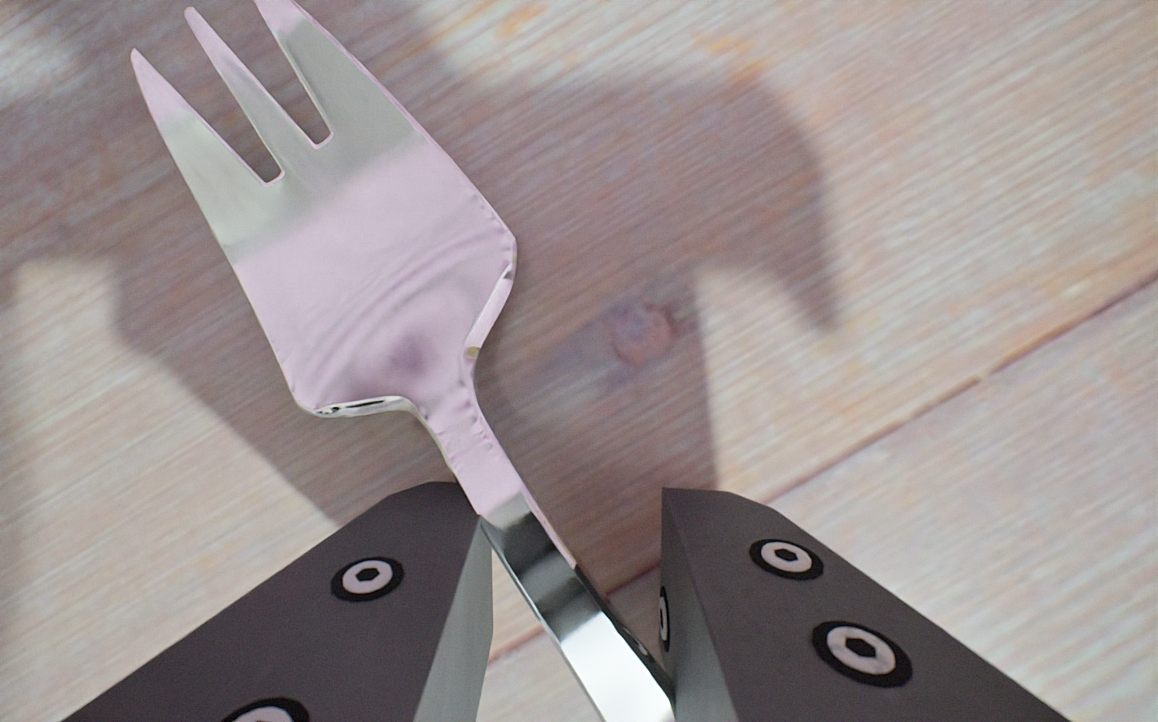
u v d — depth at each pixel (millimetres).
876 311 94
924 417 92
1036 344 91
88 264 113
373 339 98
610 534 95
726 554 70
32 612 106
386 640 56
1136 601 85
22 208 116
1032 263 92
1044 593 87
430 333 95
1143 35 94
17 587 107
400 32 110
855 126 98
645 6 105
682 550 71
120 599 104
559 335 100
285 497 103
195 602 103
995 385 91
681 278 99
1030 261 92
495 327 102
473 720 74
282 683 51
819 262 96
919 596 89
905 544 90
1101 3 95
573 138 104
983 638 87
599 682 76
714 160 100
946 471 90
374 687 50
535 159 104
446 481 100
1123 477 87
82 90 117
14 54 120
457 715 64
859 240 96
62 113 117
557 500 97
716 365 96
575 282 101
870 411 93
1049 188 93
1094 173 93
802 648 54
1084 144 93
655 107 103
